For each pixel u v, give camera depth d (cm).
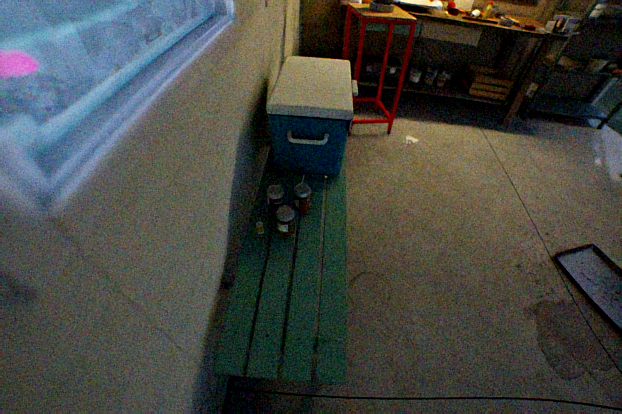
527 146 248.5
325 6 258.5
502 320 134.4
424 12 211.1
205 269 84.4
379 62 255.1
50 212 29.8
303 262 103.2
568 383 115.0
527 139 257.3
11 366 28.0
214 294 93.6
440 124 259.8
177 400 65.4
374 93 291.9
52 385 32.1
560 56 236.8
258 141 142.2
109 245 41.1
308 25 272.4
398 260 157.4
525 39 263.5
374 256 158.5
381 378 115.2
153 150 52.1
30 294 28.9
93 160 36.0
